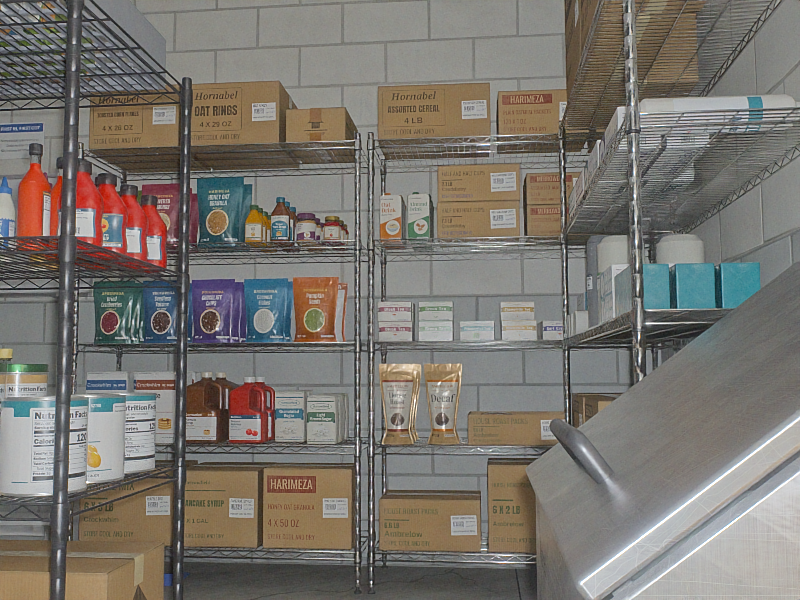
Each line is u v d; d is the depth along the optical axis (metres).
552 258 3.677
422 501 3.240
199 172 3.881
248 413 3.383
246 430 3.378
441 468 3.677
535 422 3.218
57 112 4.011
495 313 3.710
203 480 3.336
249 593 3.215
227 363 3.818
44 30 1.749
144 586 1.859
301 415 3.446
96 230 1.661
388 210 3.391
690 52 2.448
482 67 3.811
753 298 1.071
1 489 1.526
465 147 3.483
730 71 2.557
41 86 2.057
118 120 3.505
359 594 3.195
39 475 1.512
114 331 3.462
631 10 1.722
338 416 3.367
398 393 3.319
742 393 0.646
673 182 2.346
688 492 0.512
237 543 3.302
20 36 1.760
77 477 1.561
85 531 3.367
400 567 3.639
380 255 3.747
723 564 0.501
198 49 3.963
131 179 3.916
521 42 3.802
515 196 3.304
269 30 3.933
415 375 3.343
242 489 3.319
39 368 1.780
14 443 1.516
